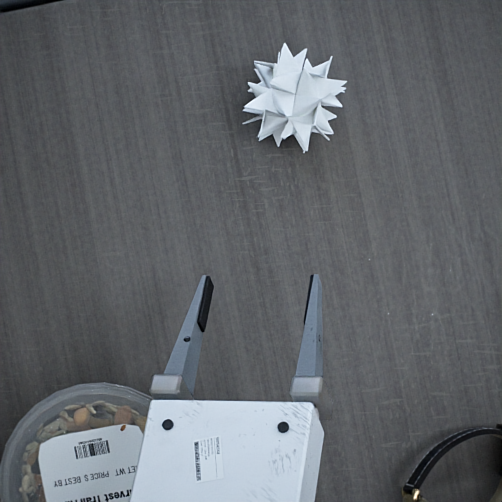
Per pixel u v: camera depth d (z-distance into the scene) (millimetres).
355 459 888
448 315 894
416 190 899
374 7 905
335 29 904
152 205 896
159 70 901
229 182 897
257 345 892
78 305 891
